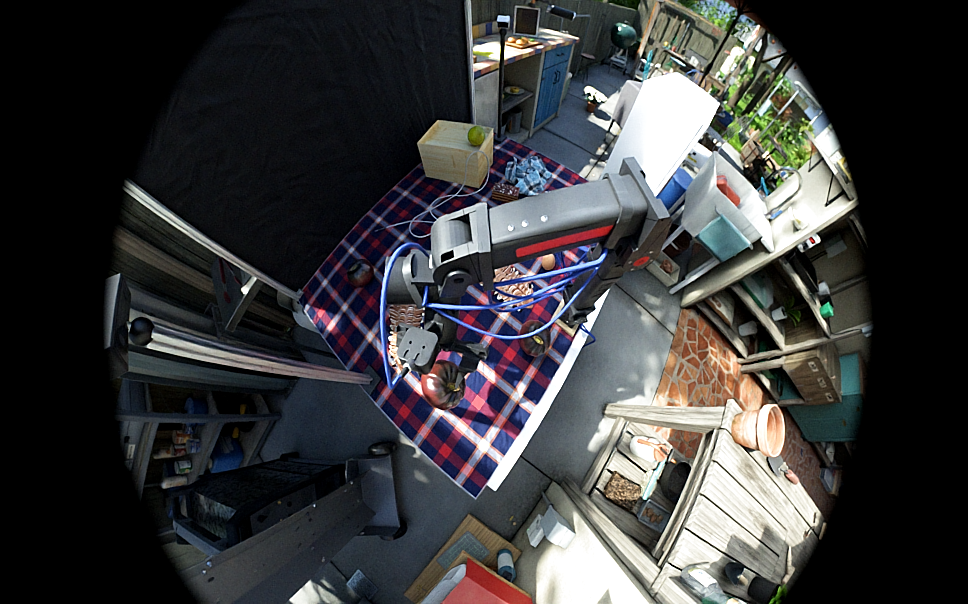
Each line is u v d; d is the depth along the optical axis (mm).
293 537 490
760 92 2410
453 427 532
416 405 546
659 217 161
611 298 1486
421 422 534
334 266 671
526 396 554
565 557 626
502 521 1080
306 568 453
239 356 184
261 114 269
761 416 324
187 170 187
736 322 1308
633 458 952
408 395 553
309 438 1187
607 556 483
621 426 1025
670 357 1354
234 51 141
